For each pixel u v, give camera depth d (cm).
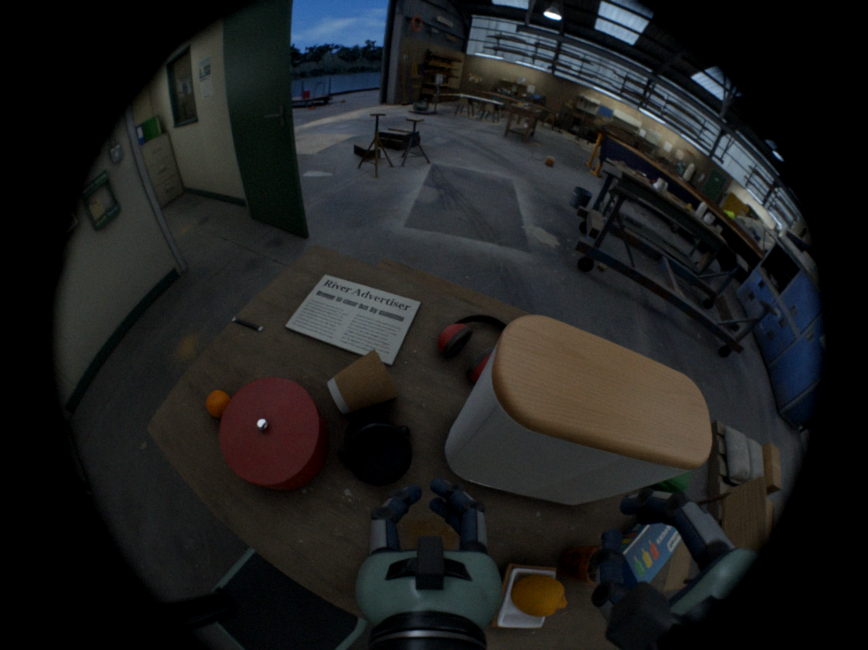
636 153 336.9
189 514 78.7
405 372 60.3
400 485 46.2
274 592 55.8
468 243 220.4
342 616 56.1
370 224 220.9
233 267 174.1
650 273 253.6
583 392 25.4
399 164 316.8
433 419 54.8
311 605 56.3
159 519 70.1
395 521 19.7
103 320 98.9
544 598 27.6
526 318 30.3
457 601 9.9
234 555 75.1
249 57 88.4
